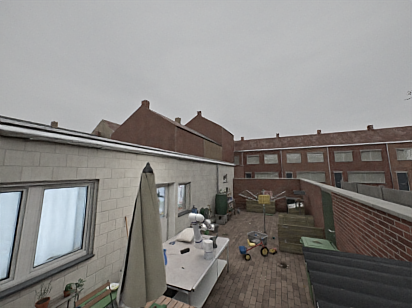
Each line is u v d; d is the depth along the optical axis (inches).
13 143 81.91
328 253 36.92
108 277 120.54
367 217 80.76
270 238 227.63
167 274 100.61
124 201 135.74
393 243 63.55
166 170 188.01
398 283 27.23
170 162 195.65
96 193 117.37
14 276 82.83
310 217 223.01
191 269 105.65
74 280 101.81
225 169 384.23
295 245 185.45
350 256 35.48
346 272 29.87
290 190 380.07
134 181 146.19
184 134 592.45
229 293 124.47
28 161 86.08
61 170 98.15
